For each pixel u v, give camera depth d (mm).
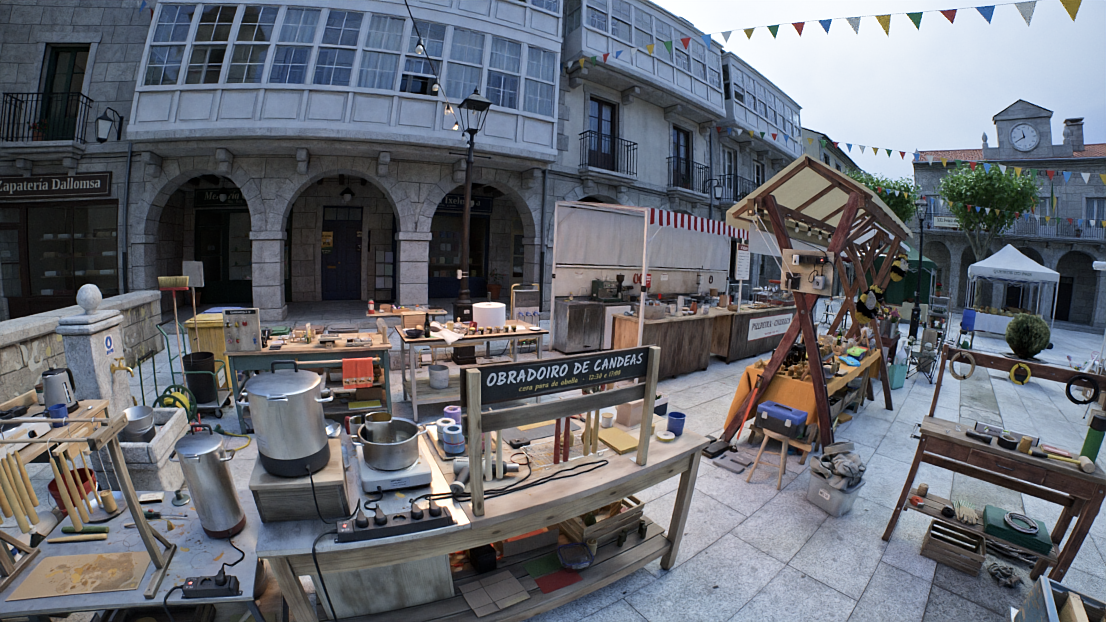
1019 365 1109
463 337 3574
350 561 864
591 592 1564
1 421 393
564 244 6500
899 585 1159
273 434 832
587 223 6723
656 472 1493
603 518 1890
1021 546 838
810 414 2554
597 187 9933
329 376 3289
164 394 2011
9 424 572
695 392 4652
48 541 480
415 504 986
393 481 1107
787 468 2653
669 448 1539
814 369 2500
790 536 1821
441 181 7831
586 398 1247
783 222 2784
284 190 6132
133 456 1284
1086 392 2540
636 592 1551
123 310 2889
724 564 1688
